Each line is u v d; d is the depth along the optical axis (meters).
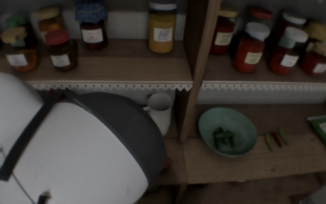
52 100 0.152
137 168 0.140
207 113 0.863
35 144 0.120
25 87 0.168
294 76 0.606
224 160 0.772
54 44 0.473
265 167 0.759
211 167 0.747
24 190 0.102
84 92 0.883
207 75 0.573
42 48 0.624
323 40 0.640
